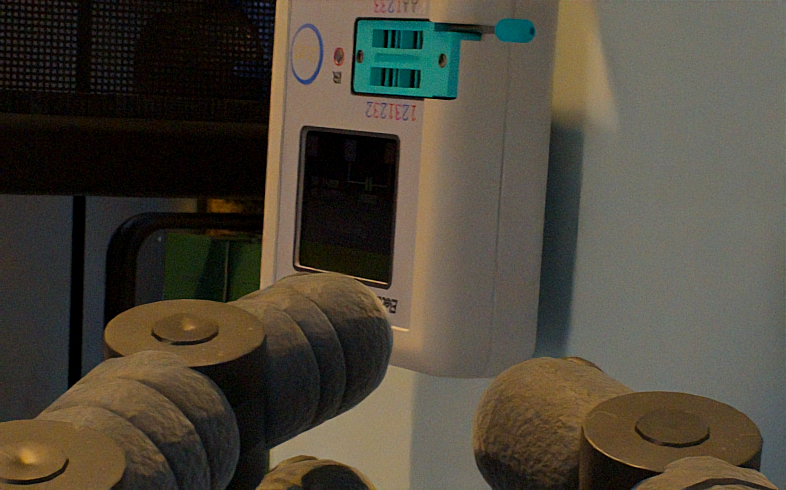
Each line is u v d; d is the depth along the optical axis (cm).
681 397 30.0
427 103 41.4
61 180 68.7
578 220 43.0
